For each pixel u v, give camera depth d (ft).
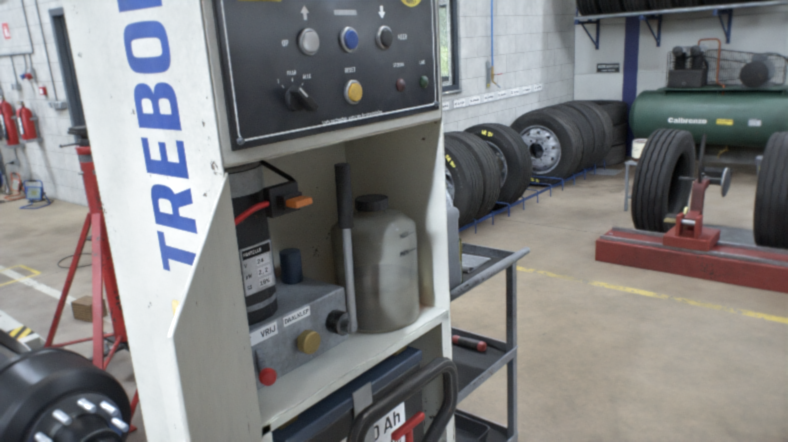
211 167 2.262
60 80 22.271
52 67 22.407
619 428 8.574
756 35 22.647
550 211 19.151
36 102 23.988
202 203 2.359
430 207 3.423
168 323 2.771
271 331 2.814
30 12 22.400
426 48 3.025
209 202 2.327
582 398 9.321
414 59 2.965
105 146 3.279
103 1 2.440
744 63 23.097
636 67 25.515
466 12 20.288
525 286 13.576
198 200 2.371
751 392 9.226
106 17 2.456
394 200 3.577
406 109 2.967
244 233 2.676
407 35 2.902
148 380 3.664
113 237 3.487
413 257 3.595
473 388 6.425
